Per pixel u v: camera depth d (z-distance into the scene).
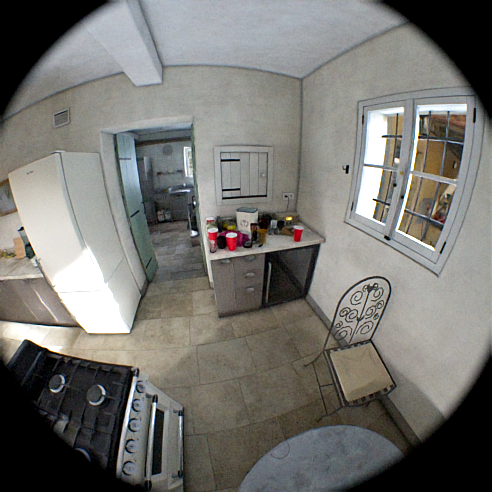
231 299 1.592
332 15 0.423
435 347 0.496
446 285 0.499
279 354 1.343
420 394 0.483
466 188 0.377
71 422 0.213
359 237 1.124
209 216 1.772
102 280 1.160
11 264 0.905
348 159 1.099
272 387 1.059
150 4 0.327
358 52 0.645
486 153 0.242
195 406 0.899
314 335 1.500
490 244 0.285
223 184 1.667
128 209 1.744
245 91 1.297
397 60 0.449
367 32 0.464
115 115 1.072
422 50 0.292
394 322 0.809
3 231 0.944
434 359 0.480
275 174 1.759
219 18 0.535
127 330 1.387
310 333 1.528
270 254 1.473
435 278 0.565
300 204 1.902
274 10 0.466
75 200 0.884
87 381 0.380
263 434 0.721
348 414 0.752
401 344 0.726
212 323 1.684
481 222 0.323
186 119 1.390
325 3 0.349
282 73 1.257
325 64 0.967
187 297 2.030
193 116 1.312
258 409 0.898
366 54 0.603
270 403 0.937
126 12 0.266
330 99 1.082
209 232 1.375
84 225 0.994
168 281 2.301
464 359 0.313
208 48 0.844
